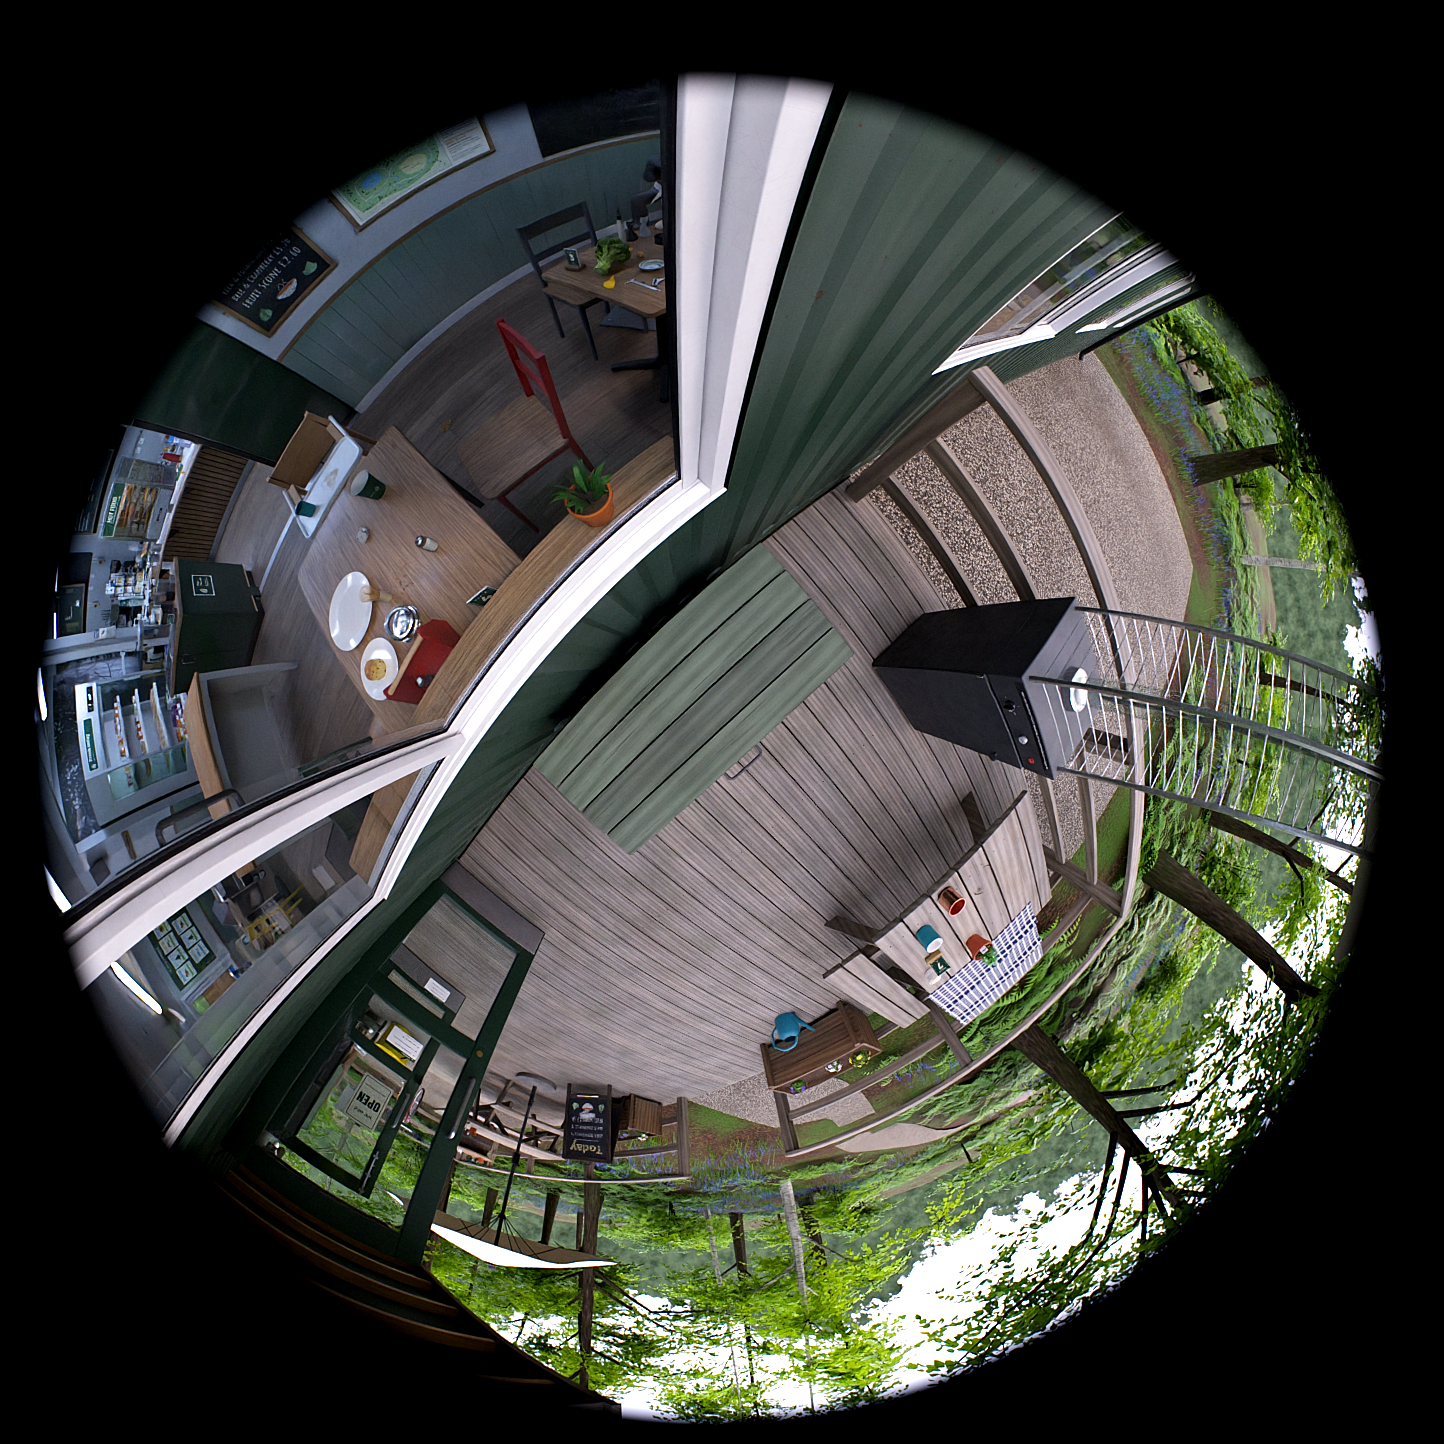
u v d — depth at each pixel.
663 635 1.017
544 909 1.853
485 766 0.903
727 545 1.077
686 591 1.310
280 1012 0.236
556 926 1.890
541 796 1.677
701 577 1.217
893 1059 2.590
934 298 0.152
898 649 1.463
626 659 1.517
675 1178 1.664
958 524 1.440
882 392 0.502
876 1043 1.944
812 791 1.762
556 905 1.848
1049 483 0.509
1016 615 0.869
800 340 0.217
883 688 1.652
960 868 1.086
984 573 1.517
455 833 1.147
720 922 1.938
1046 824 2.022
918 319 0.209
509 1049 2.312
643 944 1.953
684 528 0.642
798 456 0.637
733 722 1.096
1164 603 1.593
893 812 1.835
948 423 0.644
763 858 1.841
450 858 1.482
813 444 0.607
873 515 1.426
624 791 1.129
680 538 0.682
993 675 0.812
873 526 1.441
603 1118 2.130
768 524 1.276
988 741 1.055
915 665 1.230
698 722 1.089
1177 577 1.501
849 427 0.621
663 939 1.950
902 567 1.500
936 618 1.368
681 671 1.048
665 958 1.994
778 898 1.920
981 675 0.857
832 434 0.631
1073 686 0.560
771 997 2.171
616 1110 2.385
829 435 0.637
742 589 0.997
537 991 2.054
